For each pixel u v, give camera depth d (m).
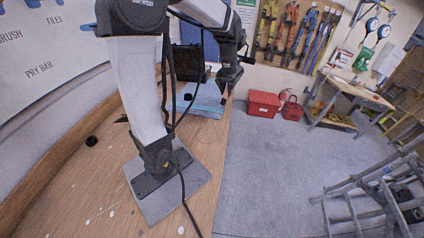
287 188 1.132
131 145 0.389
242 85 2.046
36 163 0.196
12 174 0.129
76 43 0.265
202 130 0.469
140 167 0.326
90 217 0.204
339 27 1.066
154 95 0.177
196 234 0.228
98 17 0.087
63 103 0.280
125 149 0.374
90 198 0.237
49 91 0.220
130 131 0.218
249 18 1.294
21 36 0.113
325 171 1.266
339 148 1.547
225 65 0.364
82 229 0.178
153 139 0.208
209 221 0.252
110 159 0.337
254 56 1.595
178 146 0.396
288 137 1.672
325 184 1.140
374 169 0.620
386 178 0.737
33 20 0.125
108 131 0.422
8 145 0.126
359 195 0.990
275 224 0.881
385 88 1.941
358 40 1.076
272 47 1.493
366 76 1.356
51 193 0.207
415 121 1.226
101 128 0.429
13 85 0.124
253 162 1.359
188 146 0.411
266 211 0.970
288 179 1.207
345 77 1.495
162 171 0.255
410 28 0.653
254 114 1.948
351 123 1.708
